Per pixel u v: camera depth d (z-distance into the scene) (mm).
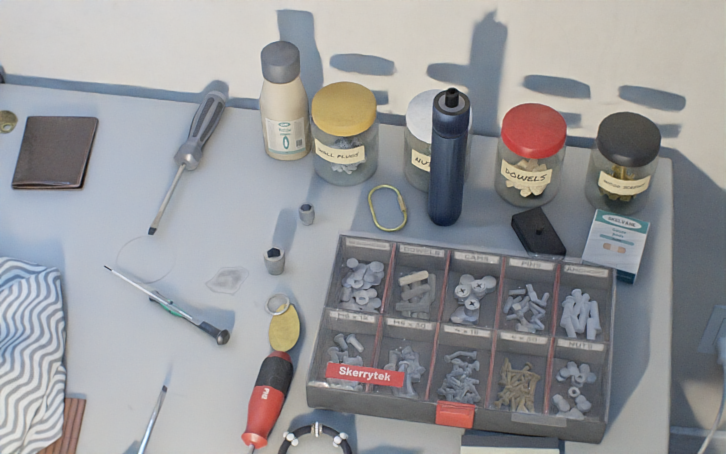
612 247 1195
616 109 1287
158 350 1145
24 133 1317
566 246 1222
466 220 1244
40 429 1078
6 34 1349
